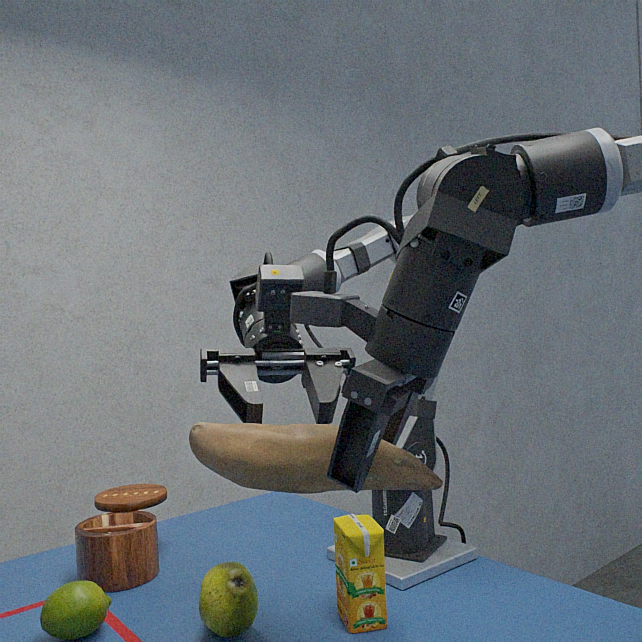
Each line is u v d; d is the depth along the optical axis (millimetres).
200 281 1674
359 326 487
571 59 2858
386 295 473
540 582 766
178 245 1635
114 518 885
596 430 2966
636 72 3256
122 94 1546
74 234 1470
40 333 1421
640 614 679
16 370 1389
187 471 1645
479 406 2416
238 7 1756
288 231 1857
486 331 2449
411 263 454
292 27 1873
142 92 1578
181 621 715
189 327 1653
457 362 2337
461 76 2366
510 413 2541
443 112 2300
